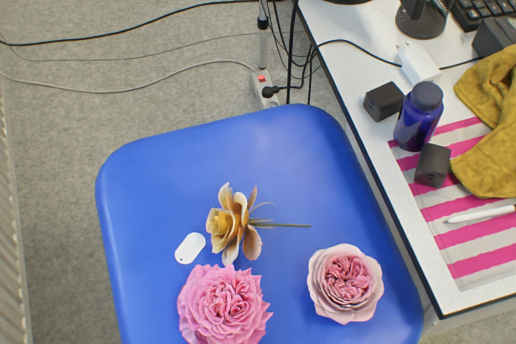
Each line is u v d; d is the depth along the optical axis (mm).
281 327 781
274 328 780
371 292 756
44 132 1842
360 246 843
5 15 2097
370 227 861
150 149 925
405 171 829
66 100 1907
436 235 779
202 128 949
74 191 1736
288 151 923
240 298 746
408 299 807
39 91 1924
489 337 1532
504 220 792
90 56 2005
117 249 839
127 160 913
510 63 870
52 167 1777
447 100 897
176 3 2141
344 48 948
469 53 946
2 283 1152
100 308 1556
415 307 804
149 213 865
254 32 2073
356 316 759
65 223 1682
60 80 1949
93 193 1733
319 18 981
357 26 973
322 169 908
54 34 2054
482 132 866
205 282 761
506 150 820
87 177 1761
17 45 2011
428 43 956
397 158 840
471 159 836
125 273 820
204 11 2122
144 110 1891
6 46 2022
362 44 953
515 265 759
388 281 818
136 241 843
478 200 806
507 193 803
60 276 1600
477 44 931
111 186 890
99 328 1529
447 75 922
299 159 916
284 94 1933
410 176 825
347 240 847
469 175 822
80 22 2085
